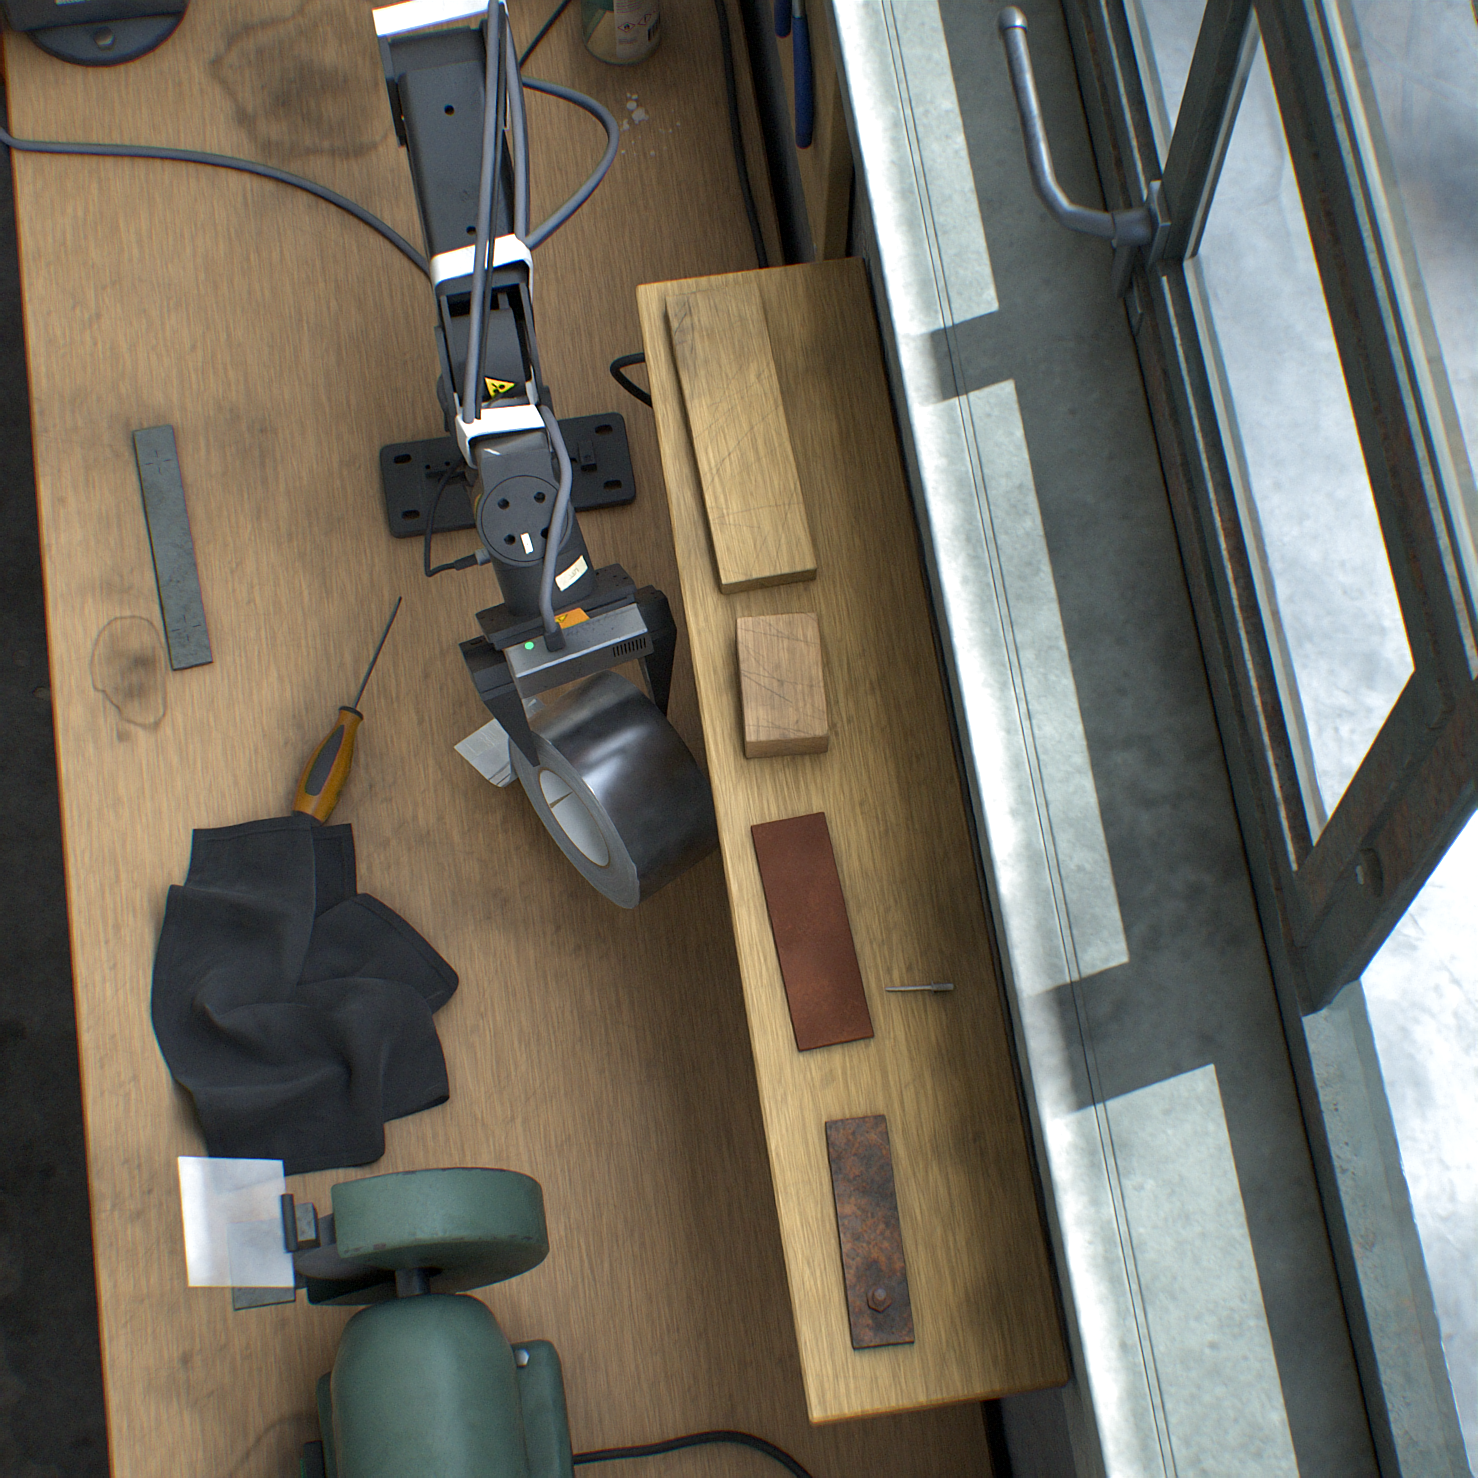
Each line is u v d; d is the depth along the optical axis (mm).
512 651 1918
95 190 2422
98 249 2403
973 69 1683
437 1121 2163
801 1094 1762
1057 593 1574
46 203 2417
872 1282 1719
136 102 2450
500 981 2199
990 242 1645
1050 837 1528
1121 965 1505
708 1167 2153
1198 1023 1495
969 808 1847
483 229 1869
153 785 2248
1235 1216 1462
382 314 2386
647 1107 2168
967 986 1786
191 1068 2173
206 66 2462
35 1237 3035
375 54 2468
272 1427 2087
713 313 1918
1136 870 1522
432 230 1955
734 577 1855
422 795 2247
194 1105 2165
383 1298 2039
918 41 1689
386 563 2312
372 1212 1903
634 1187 2147
